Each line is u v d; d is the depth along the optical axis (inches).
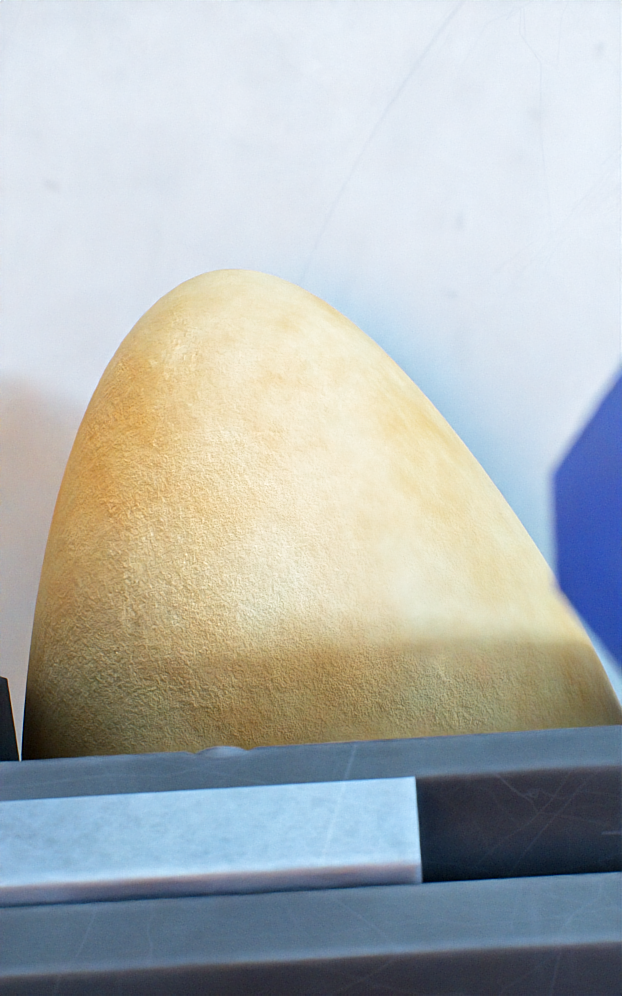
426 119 12.69
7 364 12.78
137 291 12.75
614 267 12.54
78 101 12.87
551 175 12.61
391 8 12.76
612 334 12.51
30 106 12.89
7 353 12.79
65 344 12.76
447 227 12.63
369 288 12.64
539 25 12.68
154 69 12.84
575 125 12.62
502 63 12.68
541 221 12.59
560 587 2.10
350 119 12.73
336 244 12.68
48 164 12.85
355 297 12.65
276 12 12.81
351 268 12.66
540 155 12.62
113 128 12.84
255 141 12.76
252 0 12.83
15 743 11.25
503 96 12.66
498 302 12.58
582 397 12.50
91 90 12.87
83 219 12.81
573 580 1.97
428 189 12.66
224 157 12.77
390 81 12.72
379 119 12.71
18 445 12.74
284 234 12.71
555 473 2.10
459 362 12.57
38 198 12.84
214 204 12.75
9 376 12.78
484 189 12.63
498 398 12.53
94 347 12.75
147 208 12.78
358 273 12.65
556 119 12.63
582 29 12.66
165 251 12.76
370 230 12.67
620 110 12.60
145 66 12.85
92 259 12.79
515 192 12.62
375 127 12.71
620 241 12.55
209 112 12.80
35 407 12.75
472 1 12.72
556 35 12.67
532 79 12.66
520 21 12.69
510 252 12.59
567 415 12.50
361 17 12.77
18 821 6.75
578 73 12.64
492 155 12.64
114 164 12.82
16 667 12.64
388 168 12.69
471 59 12.70
